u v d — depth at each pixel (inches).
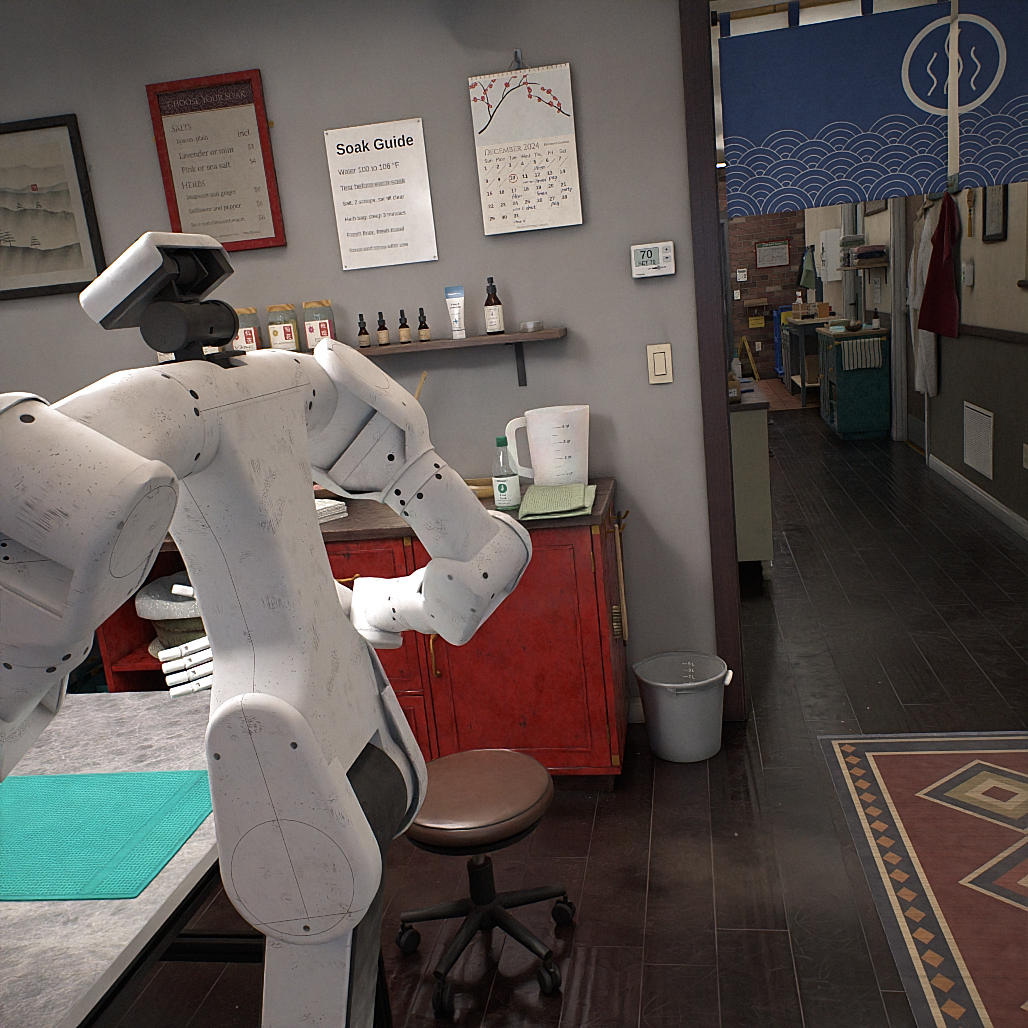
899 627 149.06
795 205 111.05
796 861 92.82
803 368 396.15
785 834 97.41
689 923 85.47
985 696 123.20
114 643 115.21
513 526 47.96
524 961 82.79
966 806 99.01
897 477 252.09
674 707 111.67
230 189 118.27
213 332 37.48
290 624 37.33
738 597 120.01
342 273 118.73
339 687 39.69
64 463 28.53
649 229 111.77
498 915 81.68
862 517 215.93
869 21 105.53
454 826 75.00
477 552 46.59
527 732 107.56
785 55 107.54
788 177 110.44
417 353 119.52
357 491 47.88
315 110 114.78
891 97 106.89
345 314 119.85
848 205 375.68
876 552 188.78
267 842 37.29
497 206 113.08
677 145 109.23
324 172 116.27
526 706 106.85
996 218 194.25
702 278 111.47
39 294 124.91
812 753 113.05
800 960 79.62
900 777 105.70
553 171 111.19
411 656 107.71
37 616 29.88
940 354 244.33
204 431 33.17
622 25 107.34
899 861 91.08
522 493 114.08
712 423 115.07
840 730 117.96
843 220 377.44
